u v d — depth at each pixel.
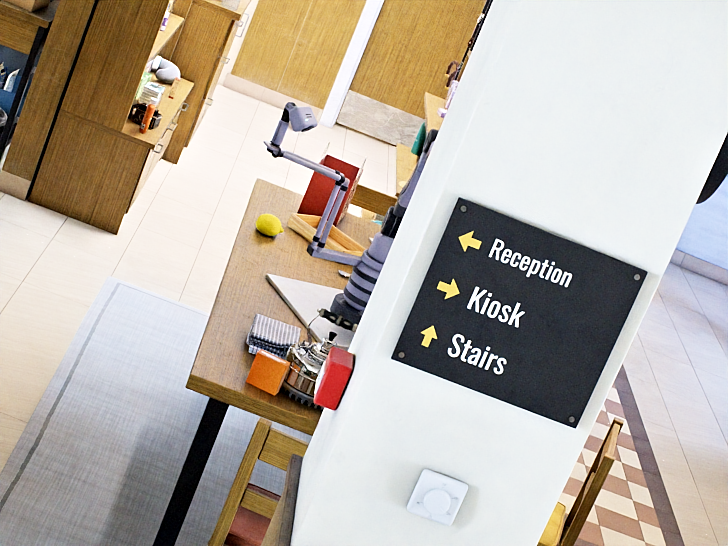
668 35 2.729
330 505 2.983
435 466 2.957
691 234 11.731
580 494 5.512
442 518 2.965
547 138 2.784
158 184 8.858
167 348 6.819
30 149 7.739
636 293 2.842
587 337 2.866
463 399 2.919
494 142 2.788
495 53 2.779
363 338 3.129
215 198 9.016
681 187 2.802
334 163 6.649
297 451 4.348
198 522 5.537
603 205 2.814
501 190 2.812
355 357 3.141
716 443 8.421
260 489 4.791
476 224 2.814
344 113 11.707
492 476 2.960
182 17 9.037
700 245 11.752
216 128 10.394
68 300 6.897
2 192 7.804
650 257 2.838
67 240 7.547
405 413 2.930
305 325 5.328
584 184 2.805
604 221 2.822
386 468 2.960
